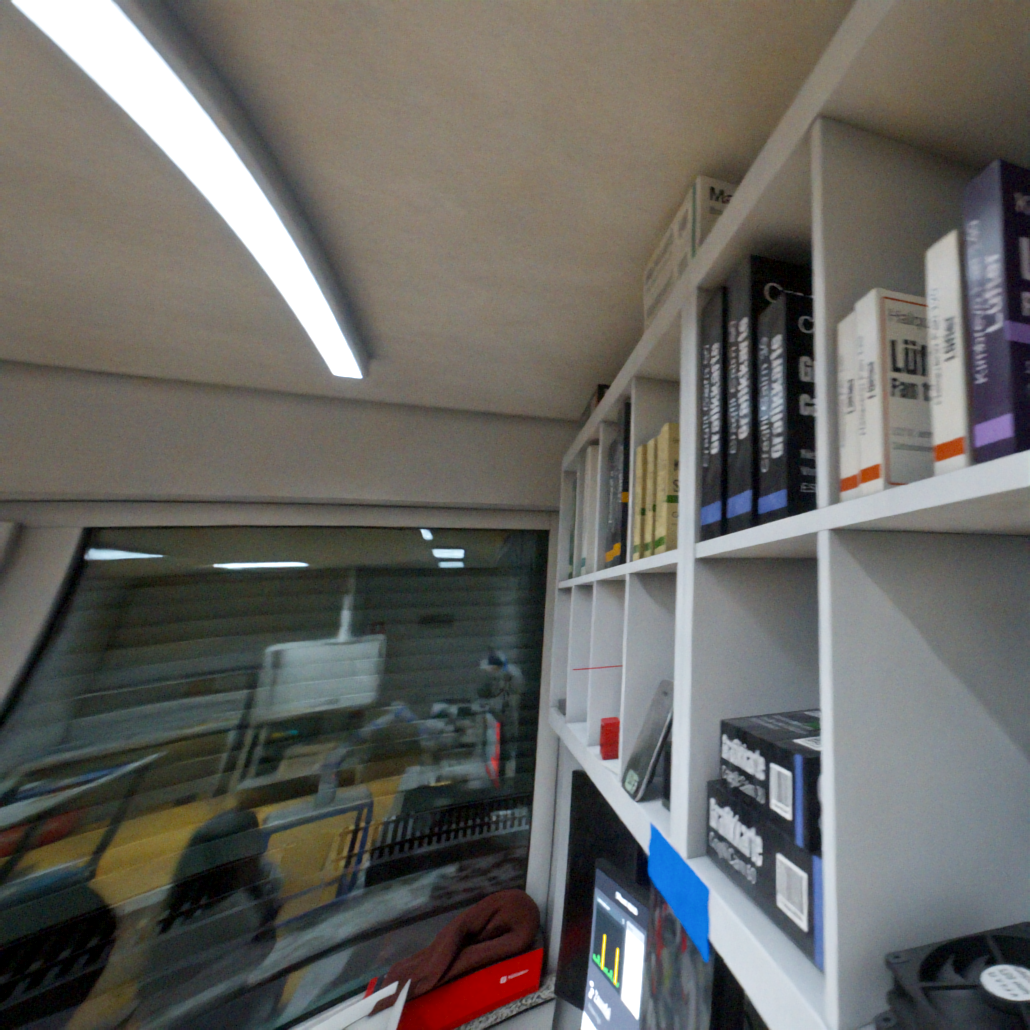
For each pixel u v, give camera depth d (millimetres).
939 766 546
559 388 2068
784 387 666
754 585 876
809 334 687
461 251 1271
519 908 2073
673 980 1324
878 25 506
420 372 1908
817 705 891
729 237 787
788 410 662
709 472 831
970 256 404
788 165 660
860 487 498
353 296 1452
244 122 961
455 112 926
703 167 1038
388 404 2185
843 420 540
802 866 577
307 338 1542
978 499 385
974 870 545
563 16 782
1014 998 425
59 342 1784
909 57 535
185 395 2000
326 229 1210
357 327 1607
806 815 570
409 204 1128
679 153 1006
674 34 802
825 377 554
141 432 1961
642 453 1183
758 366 731
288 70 894
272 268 1235
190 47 868
